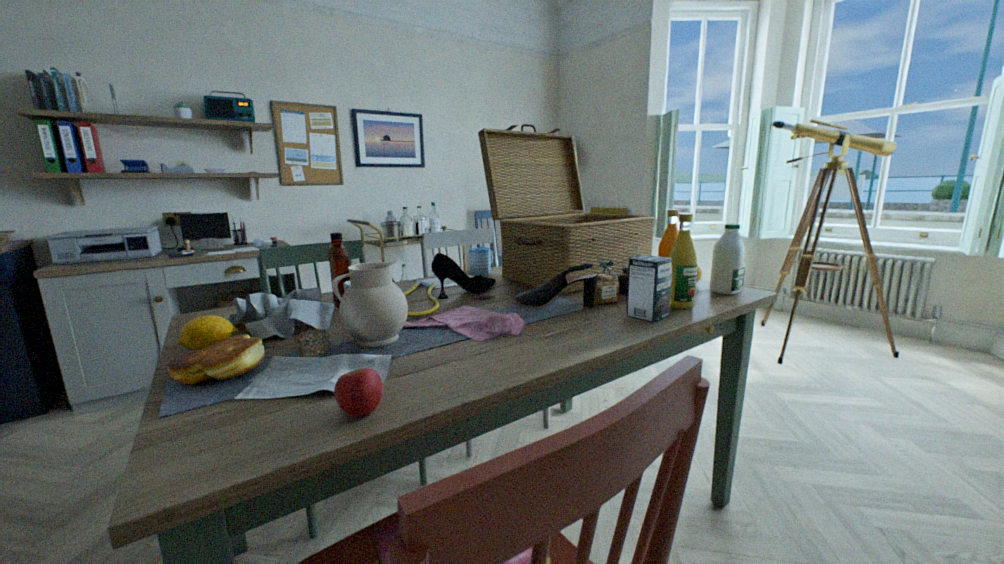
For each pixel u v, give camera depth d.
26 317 2.049
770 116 3.116
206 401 0.661
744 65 3.448
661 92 3.300
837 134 2.409
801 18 3.142
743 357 1.268
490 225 3.907
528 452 0.316
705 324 1.021
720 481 1.377
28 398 2.030
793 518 1.344
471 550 0.290
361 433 0.568
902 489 1.458
